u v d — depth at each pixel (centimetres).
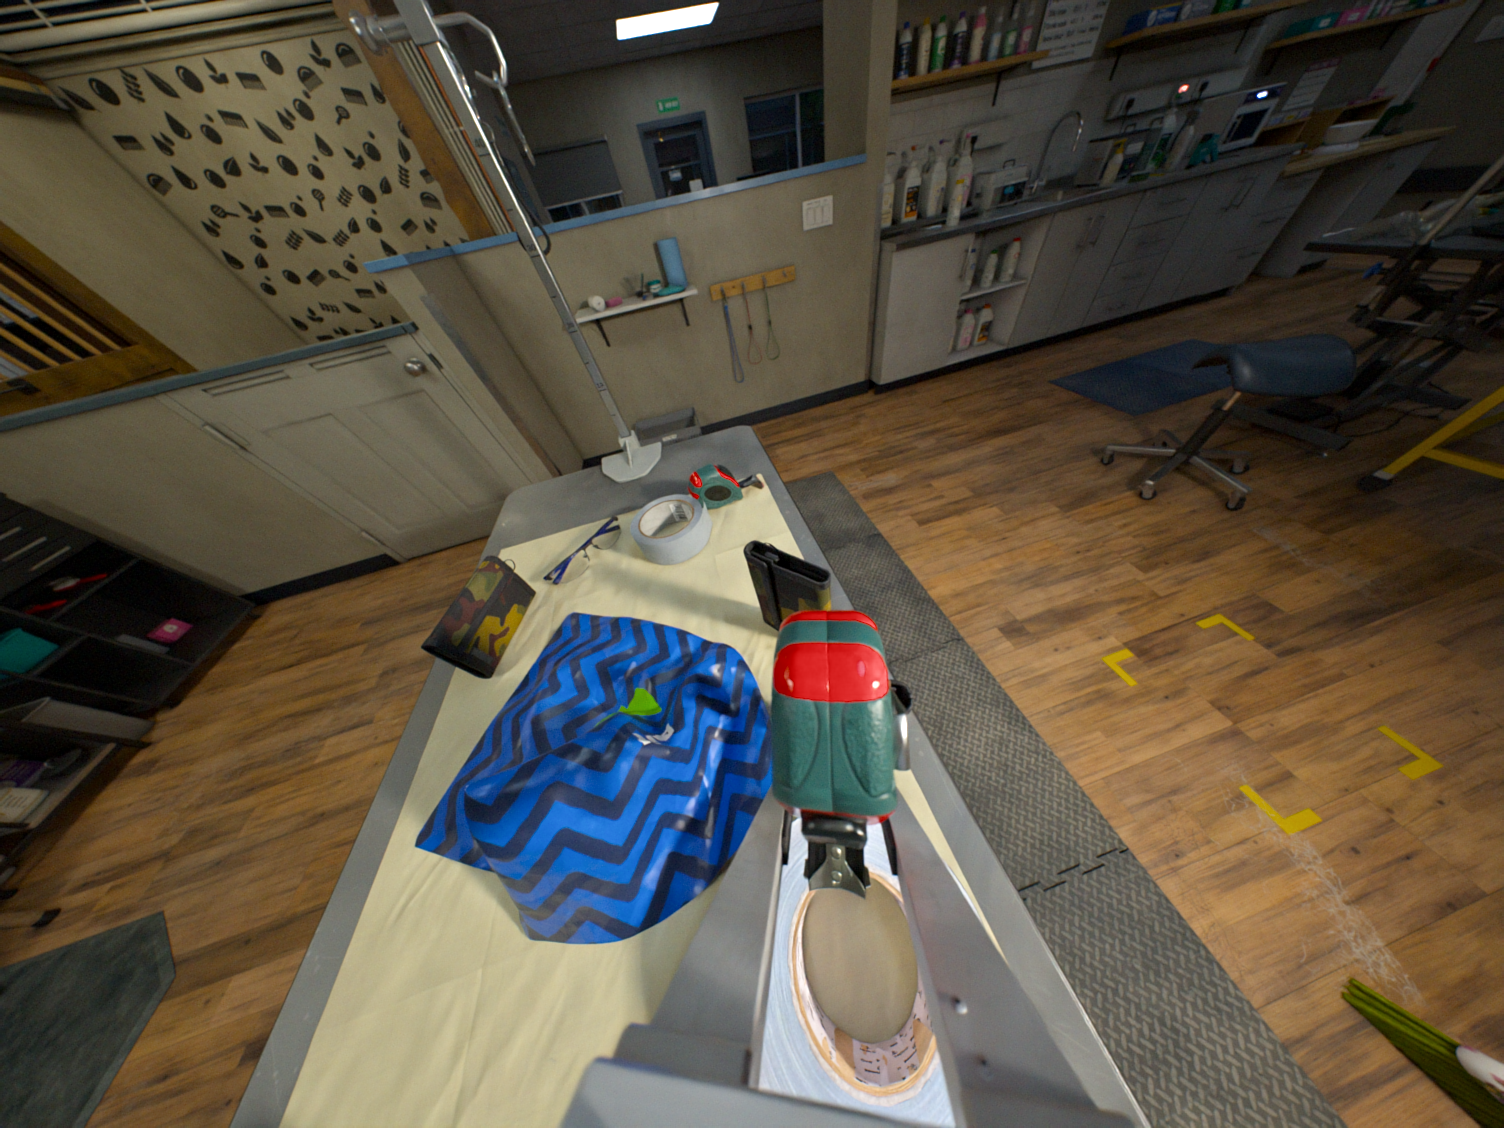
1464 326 129.4
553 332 190.3
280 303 283.4
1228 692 101.4
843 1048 18.6
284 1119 21.4
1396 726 90.7
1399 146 233.7
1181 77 221.3
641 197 565.5
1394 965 67.3
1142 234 228.7
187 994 91.4
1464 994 64.2
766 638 38.9
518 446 181.7
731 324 211.5
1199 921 74.4
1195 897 76.7
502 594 43.1
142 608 177.1
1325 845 78.9
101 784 138.1
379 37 36.4
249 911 101.8
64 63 198.8
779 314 215.0
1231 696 100.6
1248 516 140.9
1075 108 217.4
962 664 117.5
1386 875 74.7
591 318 170.8
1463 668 96.8
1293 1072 61.2
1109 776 92.8
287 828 115.9
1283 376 117.7
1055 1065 6.4
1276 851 79.4
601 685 37.0
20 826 119.0
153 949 98.3
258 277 271.1
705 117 525.4
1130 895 77.6
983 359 269.0
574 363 203.0
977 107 204.7
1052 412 212.4
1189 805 86.7
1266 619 113.3
